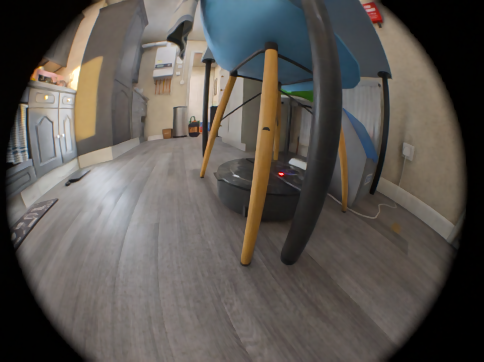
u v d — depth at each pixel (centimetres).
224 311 13.7
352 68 17.1
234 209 35.3
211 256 23.7
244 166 46.3
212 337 9.4
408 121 22.9
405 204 32.3
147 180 54.3
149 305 11.8
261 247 26.3
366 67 26.3
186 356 5.7
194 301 14.7
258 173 20.1
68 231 15.8
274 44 16.6
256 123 108.3
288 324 10.9
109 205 33.3
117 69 60.7
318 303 13.0
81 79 37.3
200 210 37.5
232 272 20.7
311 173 15.2
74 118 52.4
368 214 33.8
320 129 12.8
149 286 15.0
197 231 29.8
